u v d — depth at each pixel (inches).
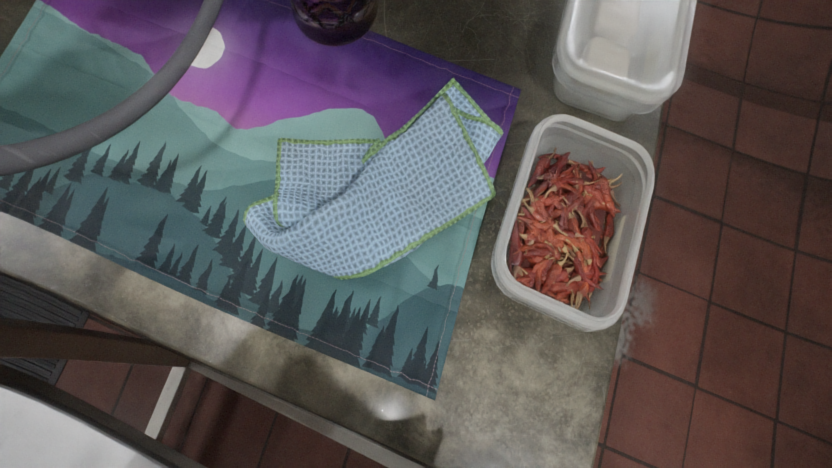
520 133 15.74
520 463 13.39
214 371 38.62
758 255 46.41
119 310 14.38
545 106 15.97
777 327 44.80
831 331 44.75
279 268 14.54
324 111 15.78
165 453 15.20
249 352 14.09
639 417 42.94
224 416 42.97
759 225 47.12
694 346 44.39
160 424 37.68
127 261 14.58
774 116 49.88
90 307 14.44
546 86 16.14
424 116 14.86
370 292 14.36
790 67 51.17
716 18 52.68
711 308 45.21
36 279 14.60
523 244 13.87
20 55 16.23
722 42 51.97
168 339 14.18
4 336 20.97
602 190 14.02
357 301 14.30
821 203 47.64
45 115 15.74
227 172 15.26
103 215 14.92
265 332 14.23
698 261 46.27
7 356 21.46
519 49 16.47
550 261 13.46
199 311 14.38
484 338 14.18
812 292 45.58
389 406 13.73
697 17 52.72
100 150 15.45
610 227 13.86
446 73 16.11
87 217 14.91
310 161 15.11
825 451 42.41
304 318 14.17
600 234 13.94
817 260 46.30
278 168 14.77
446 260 14.60
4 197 15.06
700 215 47.36
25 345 22.09
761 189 48.00
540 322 14.29
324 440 42.49
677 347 44.37
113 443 14.18
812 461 42.20
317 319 14.17
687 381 43.66
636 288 45.66
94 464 14.05
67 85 16.00
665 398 43.32
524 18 16.76
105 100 15.87
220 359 14.05
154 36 16.44
